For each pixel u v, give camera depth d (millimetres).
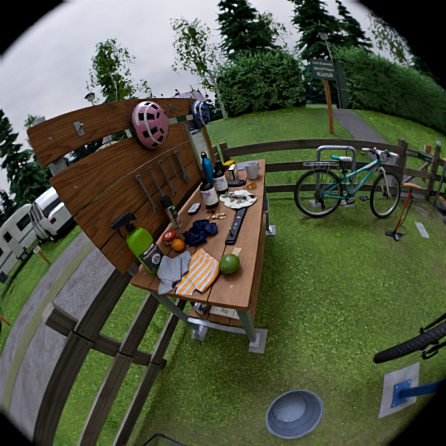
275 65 3247
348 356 591
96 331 518
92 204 428
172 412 624
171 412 624
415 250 755
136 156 588
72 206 363
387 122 2042
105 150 448
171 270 558
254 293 963
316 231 1493
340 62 2151
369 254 1043
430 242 658
